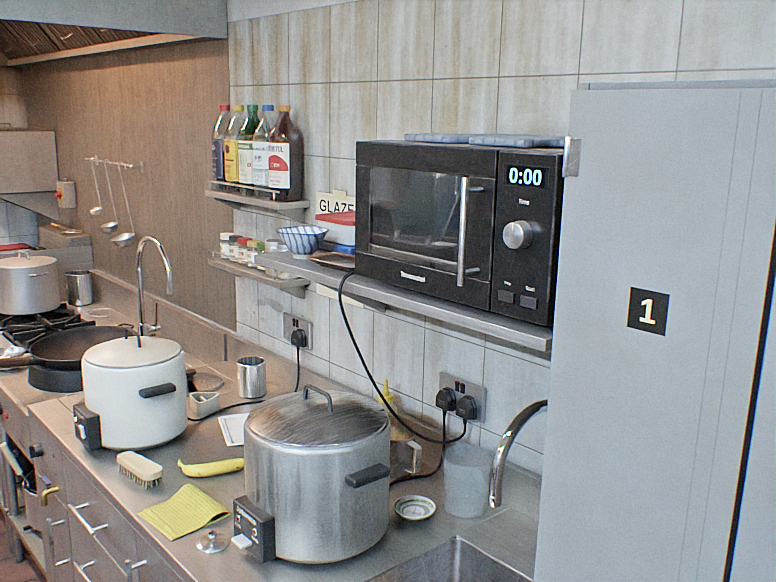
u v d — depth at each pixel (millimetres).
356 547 1427
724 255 772
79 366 2438
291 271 1565
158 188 2912
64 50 3308
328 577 1402
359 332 2042
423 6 1682
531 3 1458
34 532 2677
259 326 2459
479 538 1542
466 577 1541
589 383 926
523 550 1502
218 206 2555
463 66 1616
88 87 3338
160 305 2988
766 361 754
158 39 2554
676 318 824
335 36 1939
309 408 1465
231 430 2042
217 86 2445
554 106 1451
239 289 2528
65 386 2422
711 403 806
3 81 4027
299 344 2218
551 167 1036
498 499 1300
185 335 2845
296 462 1357
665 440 856
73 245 3537
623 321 876
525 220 1085
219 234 2578
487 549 1503
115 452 1898
